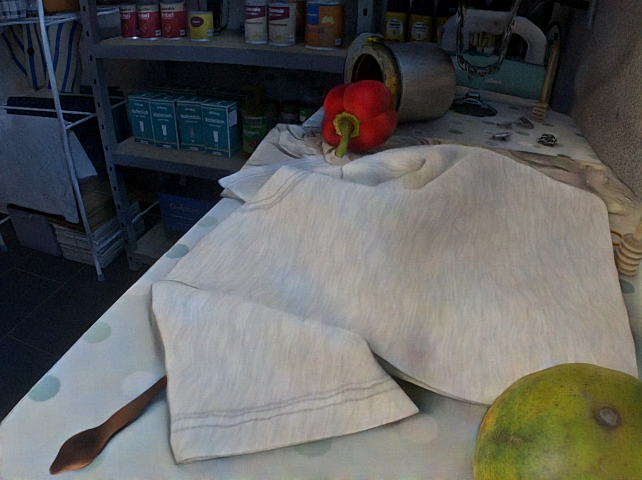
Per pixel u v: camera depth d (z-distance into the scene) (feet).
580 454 0.382
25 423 0.596
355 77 1.806
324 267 0.871
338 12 3.574
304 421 0.624
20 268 5.516
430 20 3.413
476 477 0.478
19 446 0.562
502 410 0.490
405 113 1.686
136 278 5.467
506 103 2.235
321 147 1.543
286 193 0.955
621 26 1.884
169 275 0.868
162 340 0.708
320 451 0.598
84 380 0.677
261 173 1.308
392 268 0.811
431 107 1.711
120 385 0.676
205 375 0.668
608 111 1.999
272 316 0.680
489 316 0.765
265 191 1.008
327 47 3.699
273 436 0.602
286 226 0.936
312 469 0.574
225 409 0.629
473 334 0.751
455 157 1.183
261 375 0.672
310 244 0.895
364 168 1.227
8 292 5.091
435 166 1.166
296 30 4.199
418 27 3.438
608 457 0.374
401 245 0.849
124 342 0.755
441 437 0.619
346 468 0.577
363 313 0.809
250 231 0.970
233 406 0.635
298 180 0.944
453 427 0.634
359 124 1.397
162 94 5.040
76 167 4.603
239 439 0.593
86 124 5.095
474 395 0.639
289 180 0.957
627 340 0.695
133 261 5.517
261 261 0.927
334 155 1.487
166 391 0.673
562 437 0.400
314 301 0.848
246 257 0.924
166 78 5.372
